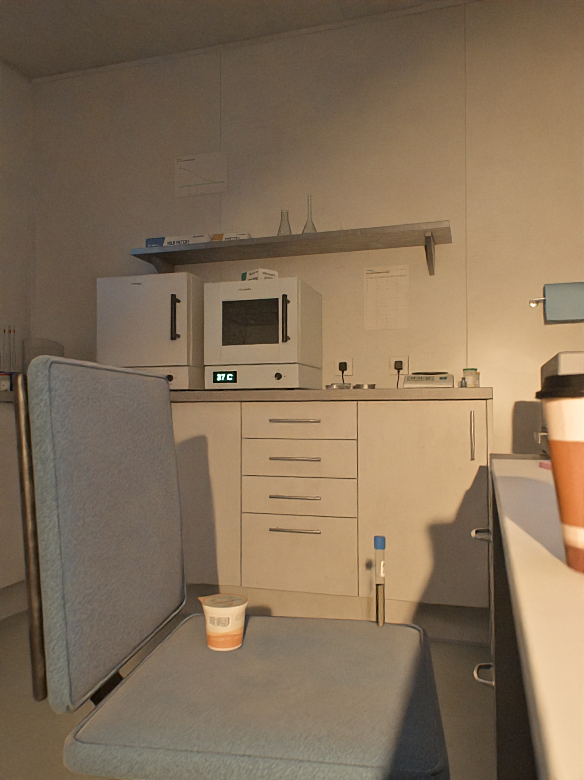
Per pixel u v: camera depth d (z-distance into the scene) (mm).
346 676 863
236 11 2924
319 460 2280
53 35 3113
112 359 2746
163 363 2672
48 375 750
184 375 2652
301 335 2572
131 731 721
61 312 3424
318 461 2325
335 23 3004
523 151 2742
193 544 2465
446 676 1948
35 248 3483
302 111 3047
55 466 748
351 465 2288
